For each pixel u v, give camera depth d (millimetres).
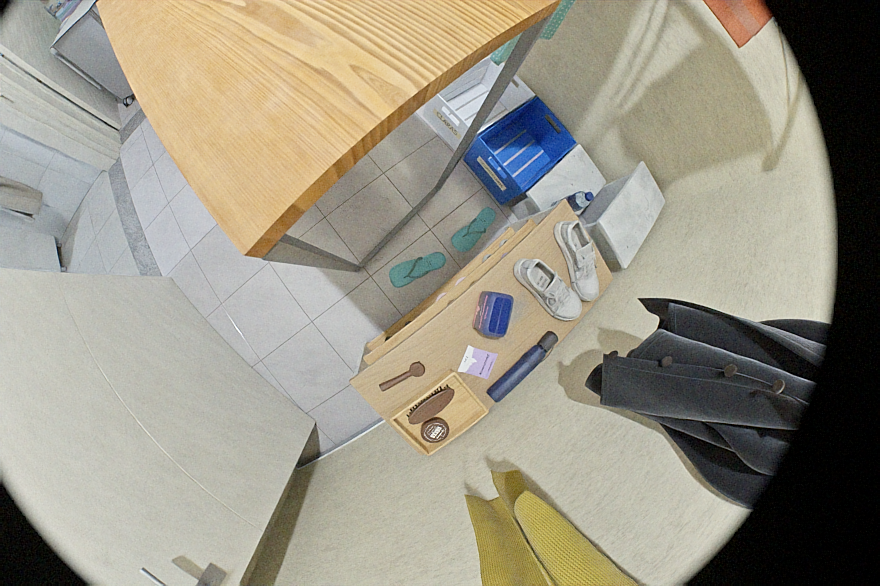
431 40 210
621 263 691
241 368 1043
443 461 605
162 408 536
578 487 278
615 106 725
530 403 594
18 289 268
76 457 186
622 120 736
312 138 198
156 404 529
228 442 630
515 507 248
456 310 705
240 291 1153
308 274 1165
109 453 276
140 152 1216
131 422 405
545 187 959
